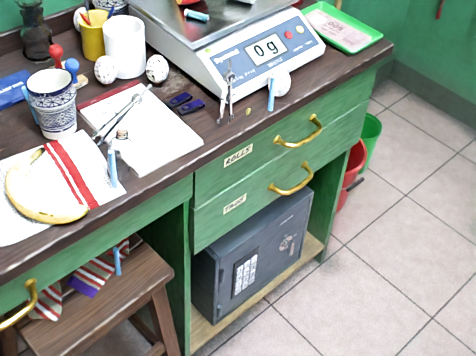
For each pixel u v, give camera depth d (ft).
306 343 5.622
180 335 5.023
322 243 6.101
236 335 5.656
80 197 3.186
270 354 5.527
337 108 4.516
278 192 4.390
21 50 4.184
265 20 4.095
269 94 3.714
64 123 3.439
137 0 4.054
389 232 6.648
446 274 6.259
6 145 3.473
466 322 5.849
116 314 3.774
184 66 3.949
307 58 4.083
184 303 4.632
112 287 3.910
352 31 4.475
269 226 5.077
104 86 3.917
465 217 6.851
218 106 3.807
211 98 3.864
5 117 3.654
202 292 5.216
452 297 6.054
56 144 3.478
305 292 6.034
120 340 5.576
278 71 3.760
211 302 5.152
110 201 3.184
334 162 5.420
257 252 5.146
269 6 4.059
